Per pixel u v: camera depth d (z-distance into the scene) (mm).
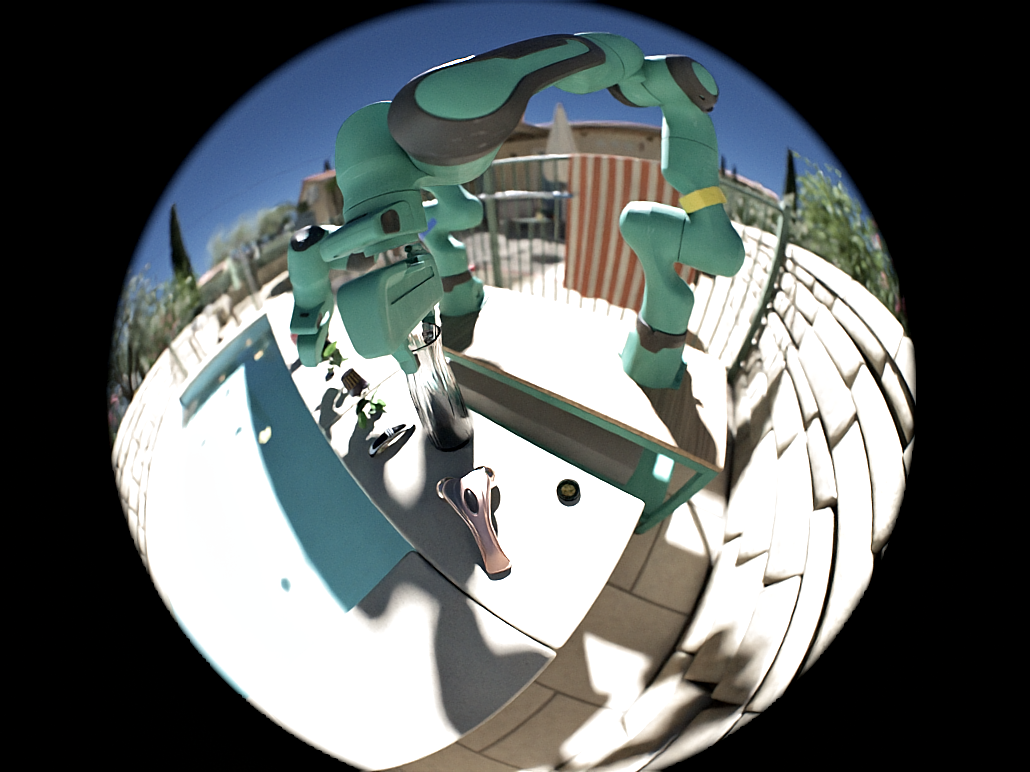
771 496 436
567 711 291
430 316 330
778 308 672
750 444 724
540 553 291
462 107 82
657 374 507
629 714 217
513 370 596
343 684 116
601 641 476
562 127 2137
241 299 6808
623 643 455
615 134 3211
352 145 119
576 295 2014
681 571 589
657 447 449
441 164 138
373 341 190
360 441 435
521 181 5416
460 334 727
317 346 418
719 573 485
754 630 169
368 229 146
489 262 2848
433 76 59
